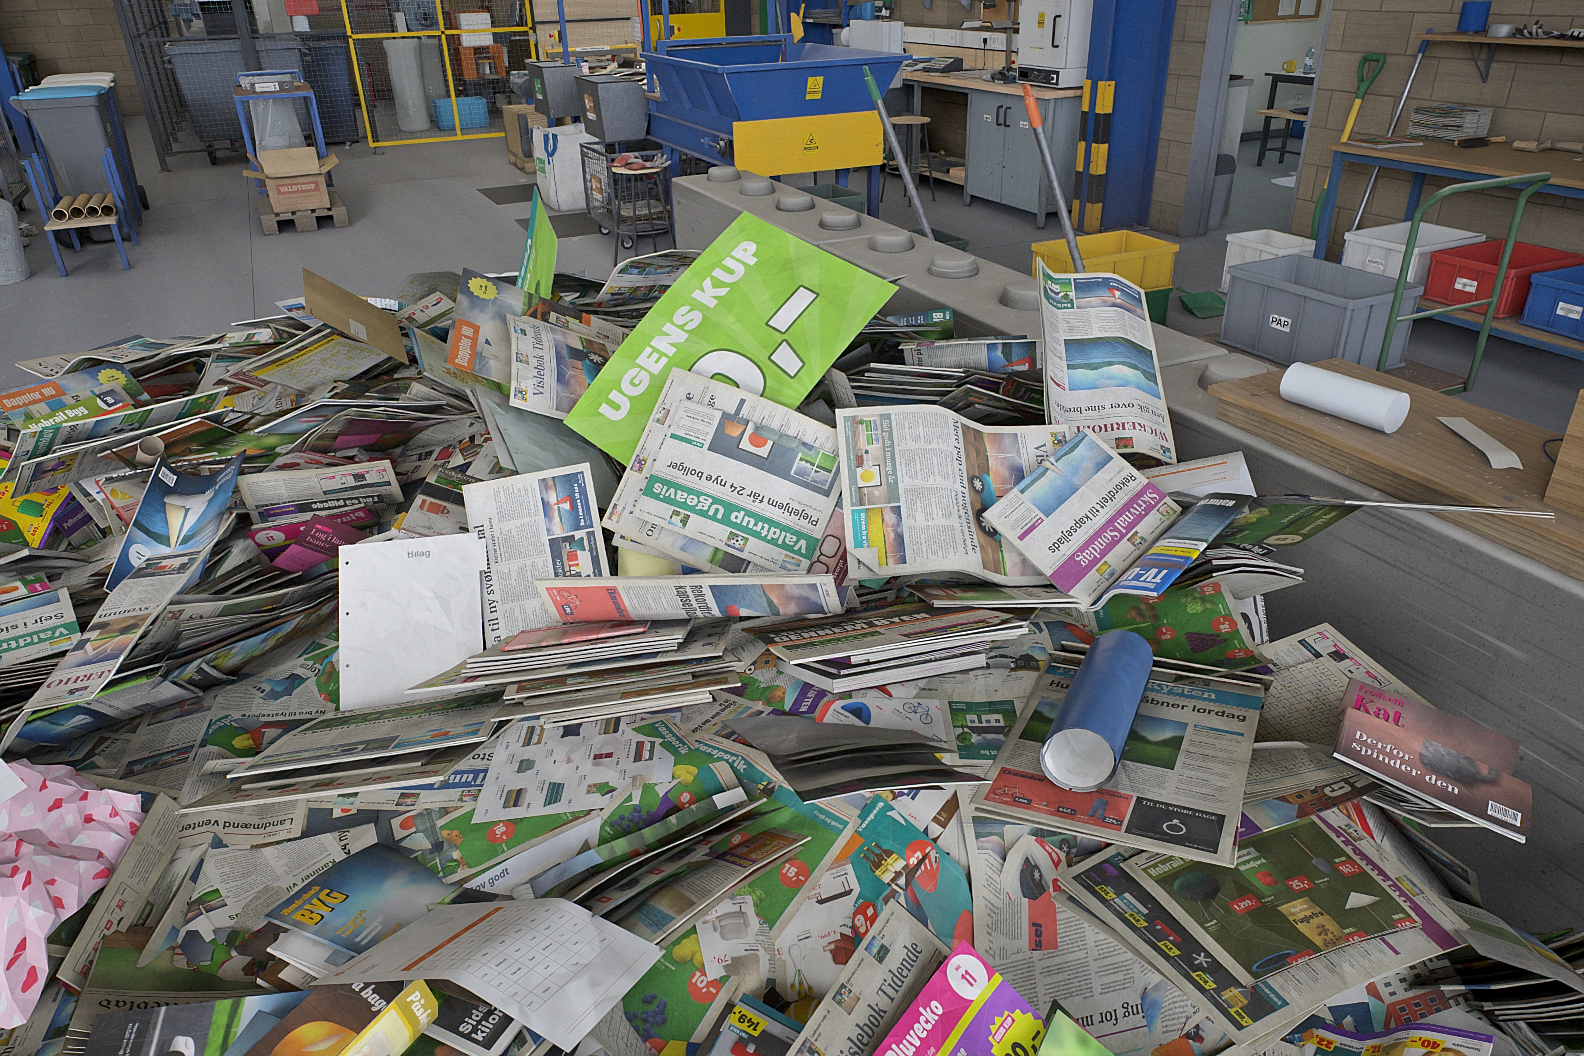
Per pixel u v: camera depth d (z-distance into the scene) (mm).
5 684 1616
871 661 1365
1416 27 5438
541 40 11777
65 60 14801
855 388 2019
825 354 1727
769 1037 1139
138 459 2180
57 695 1364
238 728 1591
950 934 1316
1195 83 6802
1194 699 1420
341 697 1589
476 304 2058
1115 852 1319
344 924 1204
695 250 2388
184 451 2379
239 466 1915
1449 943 1232
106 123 7653
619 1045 1121
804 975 1234
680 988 1202
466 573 1656
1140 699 1375
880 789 1186
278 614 1720
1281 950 1166
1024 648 1578
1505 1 5028
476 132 12861
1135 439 1906
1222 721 1367
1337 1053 1203
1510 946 1240
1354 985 1140
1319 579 2111
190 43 11066
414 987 1022
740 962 1220
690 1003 1191
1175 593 1650
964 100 9089
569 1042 977
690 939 1247
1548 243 5086
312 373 2647
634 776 1422
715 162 6070
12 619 1789
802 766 1343
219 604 1624
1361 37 5719
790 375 1728
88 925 1219
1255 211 7867
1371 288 4223
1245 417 2227
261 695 1661
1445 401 2167
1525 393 4544
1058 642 1600
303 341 2538
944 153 9243
